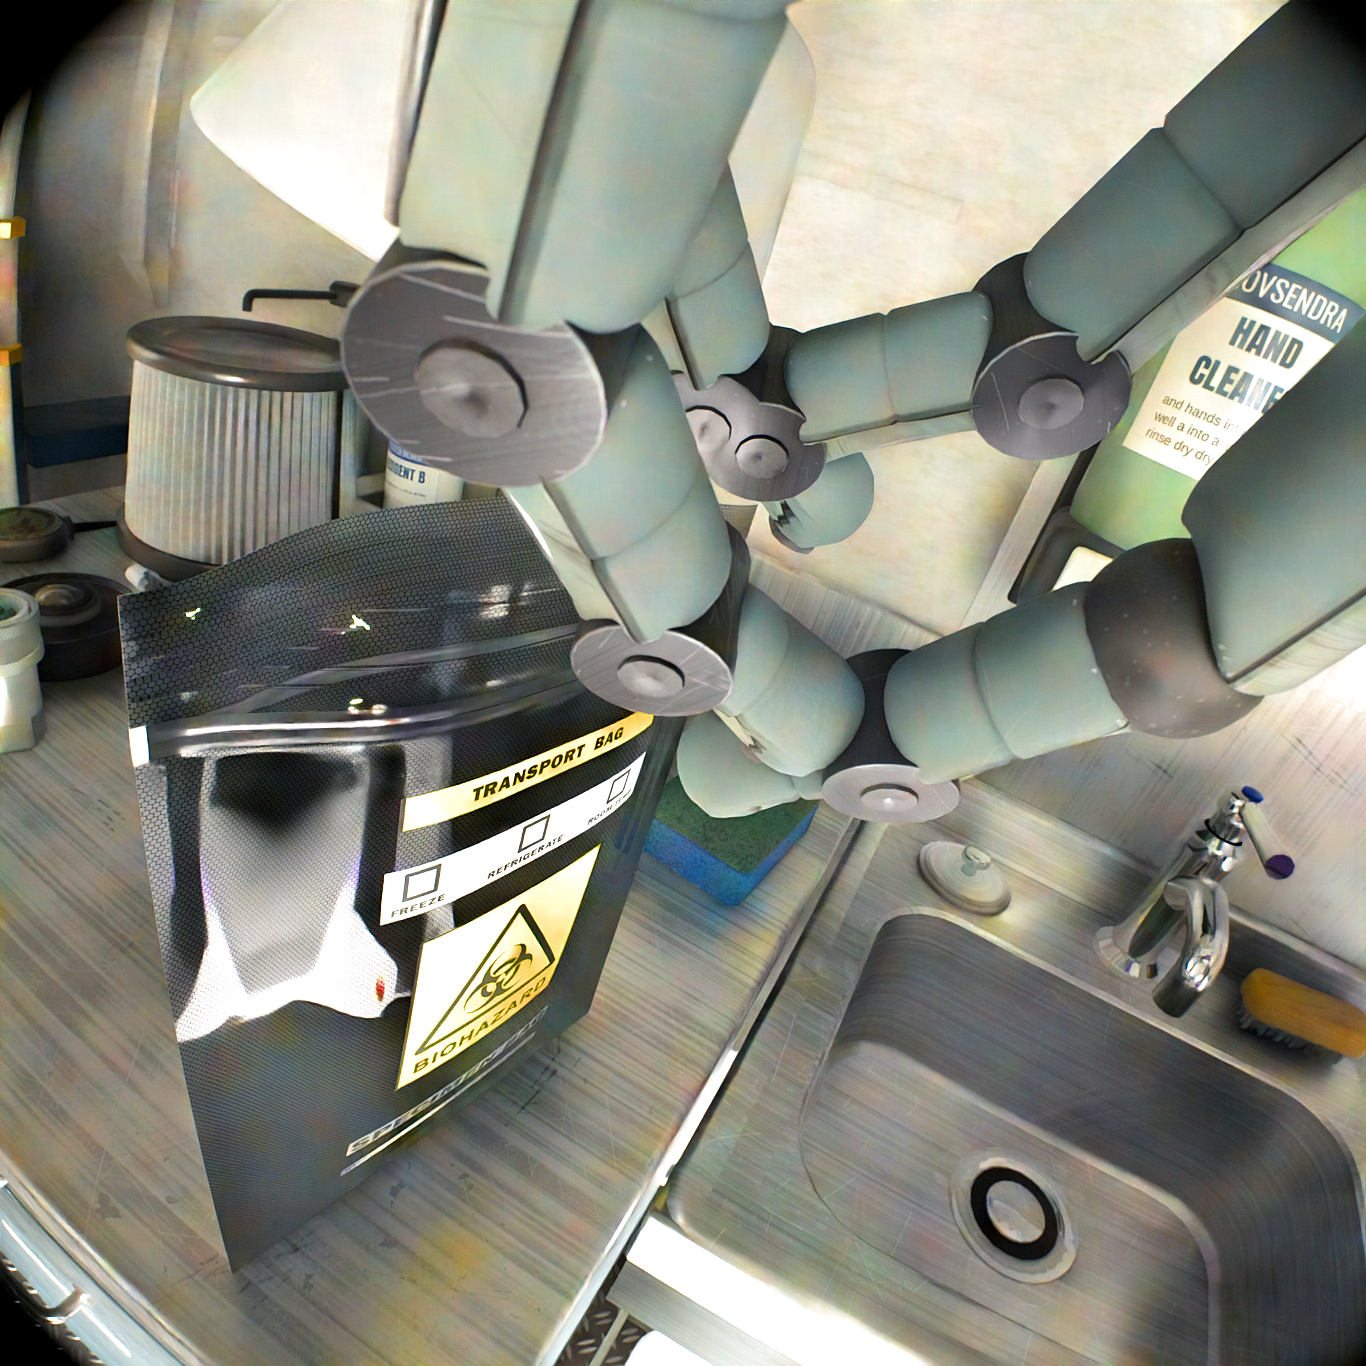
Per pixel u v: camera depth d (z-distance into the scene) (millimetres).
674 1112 294
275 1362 189
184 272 711
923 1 415
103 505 538
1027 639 78
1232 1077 474
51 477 926
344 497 473
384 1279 218
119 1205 207
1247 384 343
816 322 510
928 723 85
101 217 733
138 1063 245
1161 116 393
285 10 182
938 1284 309
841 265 491
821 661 87
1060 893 569
